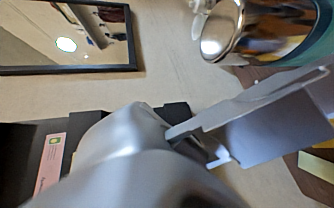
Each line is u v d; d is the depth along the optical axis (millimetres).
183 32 478
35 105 260
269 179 276
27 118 247
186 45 444
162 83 346
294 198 267
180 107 271
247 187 260
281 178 282
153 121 55
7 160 210
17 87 271
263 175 278
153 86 336
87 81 308
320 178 202
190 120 52
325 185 197
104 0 482
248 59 98
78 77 309
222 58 94
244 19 69
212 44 101
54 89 284
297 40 85
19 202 190
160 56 394
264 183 270
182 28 489
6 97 258
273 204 254
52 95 276
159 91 332
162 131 55
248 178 269
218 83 385
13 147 220
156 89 333
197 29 378
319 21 78
